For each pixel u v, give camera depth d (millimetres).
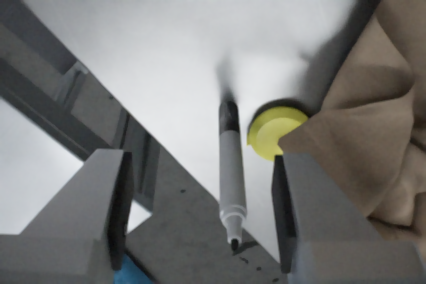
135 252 1720
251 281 1800
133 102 419
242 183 341
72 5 374
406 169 388
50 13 377
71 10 376
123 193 119
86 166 124
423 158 386
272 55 398
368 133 374
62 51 1056
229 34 388
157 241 1693
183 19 381
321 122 371
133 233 1673
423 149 412
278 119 413
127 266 1678
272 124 415
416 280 91
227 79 409
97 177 120
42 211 108
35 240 96
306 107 423
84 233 103
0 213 524
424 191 403
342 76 386
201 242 1695
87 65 401
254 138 424
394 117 370
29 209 521
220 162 361
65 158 486
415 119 422
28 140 475
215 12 379
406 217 400
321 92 415
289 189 121
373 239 103
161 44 392
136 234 1676
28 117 464
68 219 107
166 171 1539
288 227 111
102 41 390
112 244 110
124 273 1663
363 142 373
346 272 92
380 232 376
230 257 1734
